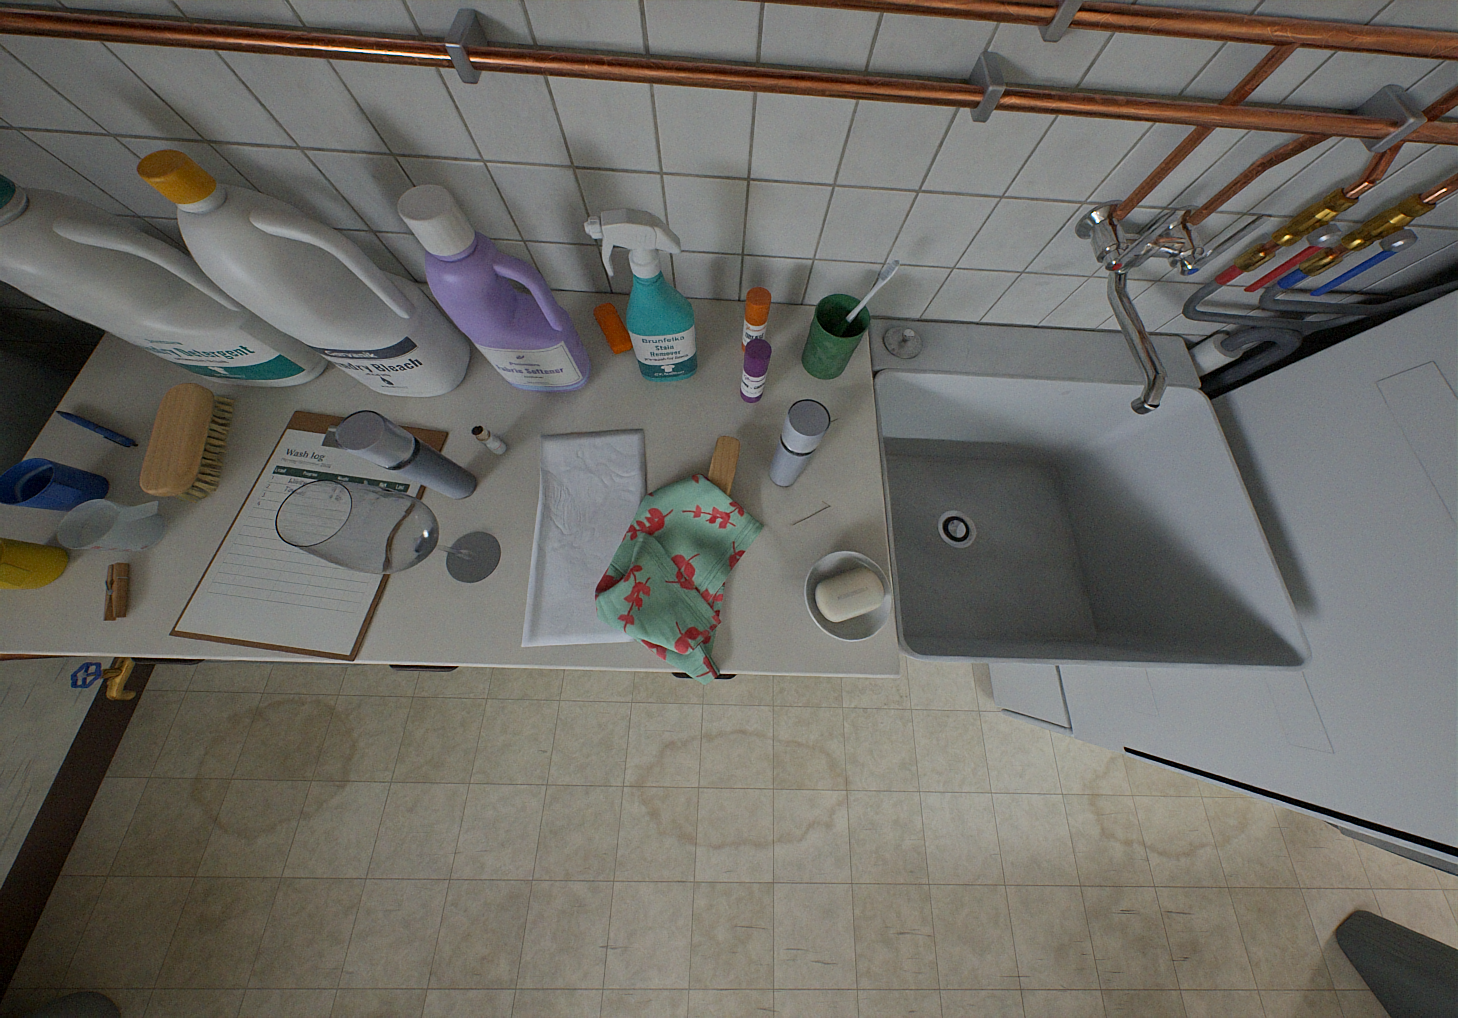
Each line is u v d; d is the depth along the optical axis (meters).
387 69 0.418
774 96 0.429
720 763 1.243
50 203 0.410
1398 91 0.400
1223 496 0.669
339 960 1.059
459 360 0.603
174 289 0.482
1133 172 0.489
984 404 0.770
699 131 0.462
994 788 1.255
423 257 0.637
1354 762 0.581
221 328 0.498
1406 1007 1.067
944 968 1.110
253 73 0.424
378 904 1.099
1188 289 0.651
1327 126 0.397
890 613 0.539
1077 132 0.452
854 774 1.250
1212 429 0.689
